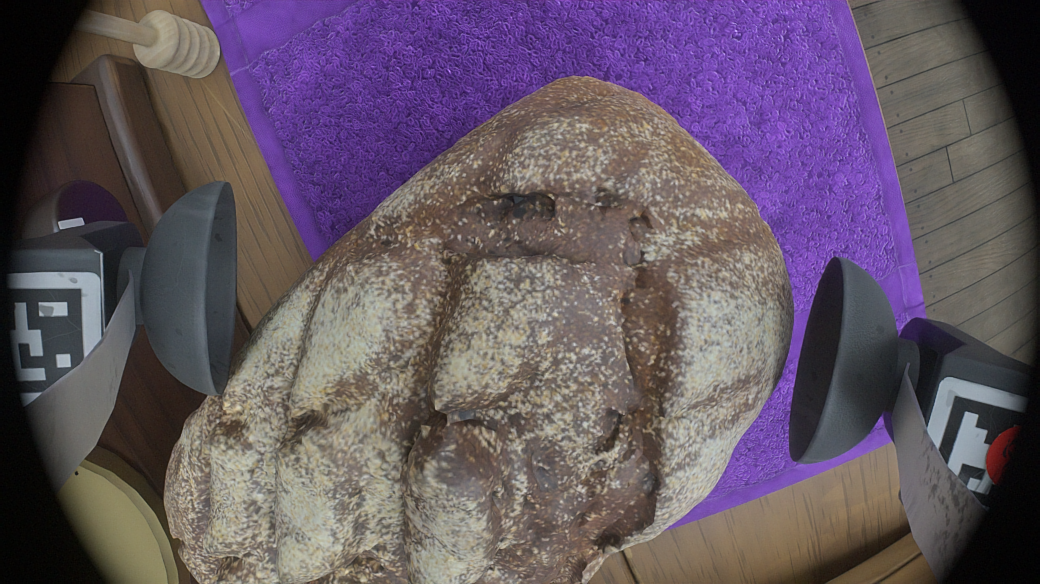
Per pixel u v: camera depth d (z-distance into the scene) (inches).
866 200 6.22
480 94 6.12
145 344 5.44
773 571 8.00
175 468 3.80
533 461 3.00
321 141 6.33
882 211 6.24
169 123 6.49
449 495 2.64
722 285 2.81
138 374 5.19
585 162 2.99
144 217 5.94
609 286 2.86
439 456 2.69
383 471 3.07
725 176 3.20
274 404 3.39
